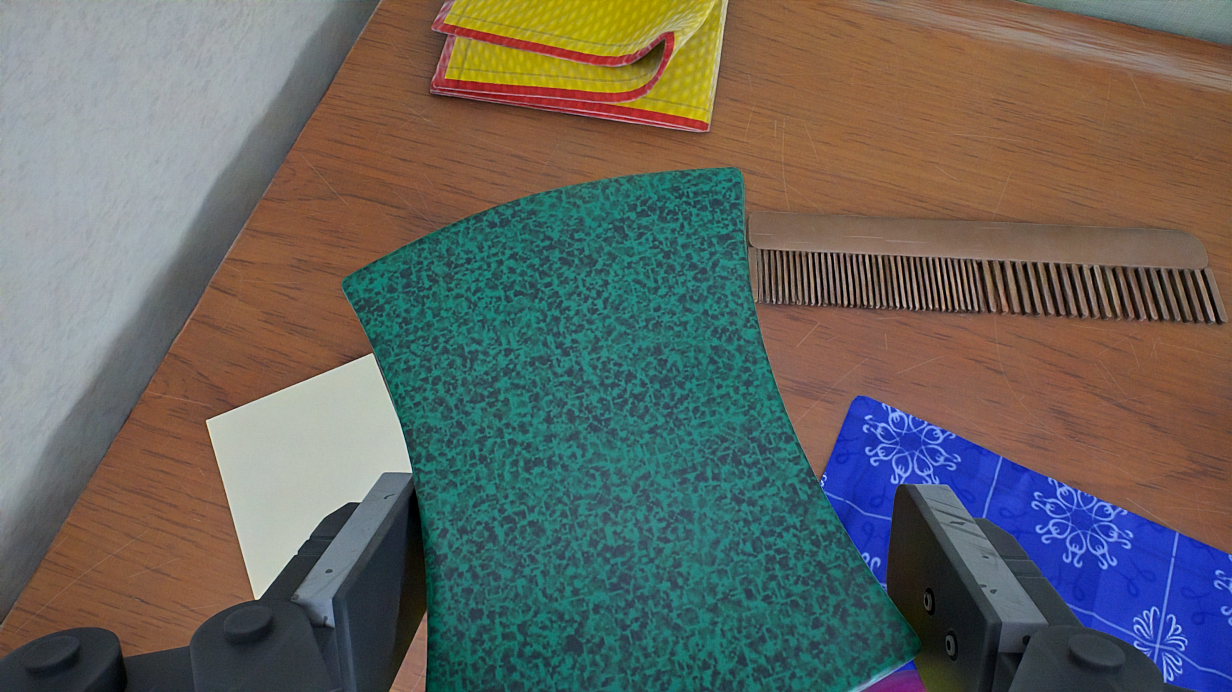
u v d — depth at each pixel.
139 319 0.311
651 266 0.130
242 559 0.260
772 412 0.120
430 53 0.359
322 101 0.346
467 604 0.114
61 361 0.279
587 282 0.130
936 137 0.340
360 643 0.102
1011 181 0.330
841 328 0.299
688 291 0.128
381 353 0.130
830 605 0.109
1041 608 0.100
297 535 0.263
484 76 0.343
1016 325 0.300
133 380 0.317
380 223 0.319
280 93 0.360
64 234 0.265
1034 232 0.314
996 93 0.351
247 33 0.327
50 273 0.264
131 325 0.307
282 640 0.088
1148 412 0.285
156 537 0.263
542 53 0.345
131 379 0.315
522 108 0.345
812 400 0.286
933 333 0.298
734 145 0.337
